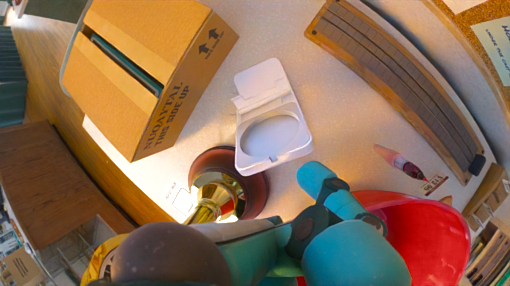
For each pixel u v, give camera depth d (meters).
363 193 0.183
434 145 0.231
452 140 0.218
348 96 0.261
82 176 1.411
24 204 0.776
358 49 0.231
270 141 0.181
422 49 0.253
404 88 0.226
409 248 0.229
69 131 1.543
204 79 0.272
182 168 0.328
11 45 1.620
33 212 0.807
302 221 0.054
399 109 0.238
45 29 1.481
